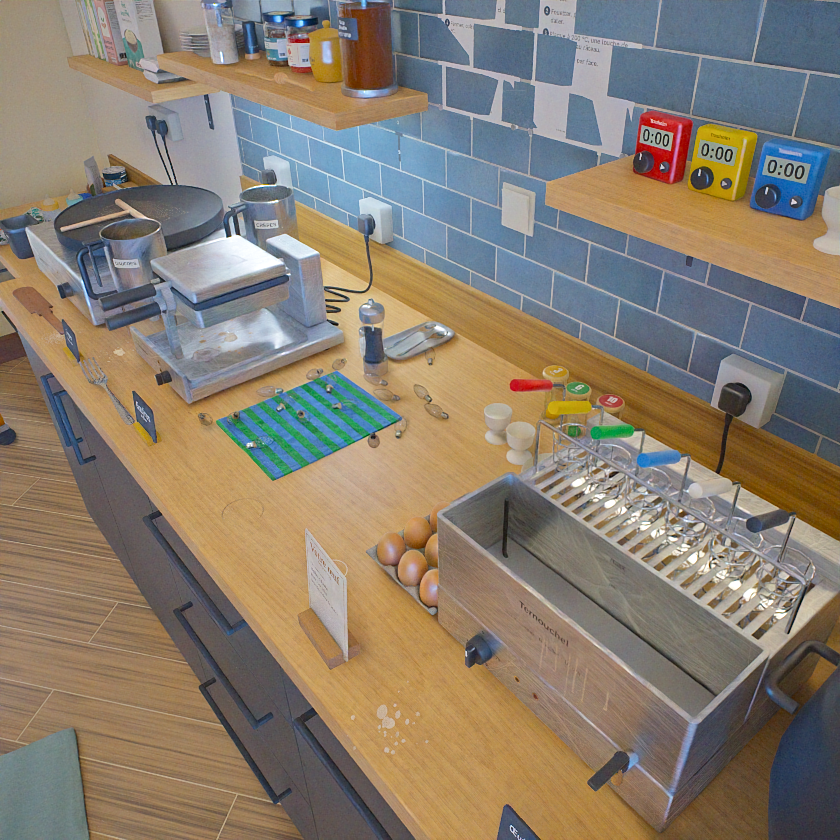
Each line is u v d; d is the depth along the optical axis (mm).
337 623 948
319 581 961
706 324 1163
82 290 1651
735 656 757
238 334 1596
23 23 2883
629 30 1072
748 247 827
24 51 2924
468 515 926
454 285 1606
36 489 2665
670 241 901
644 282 1225
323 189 1902
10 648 2108
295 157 1951
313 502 1224
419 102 1456
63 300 1847
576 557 903
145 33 2164
